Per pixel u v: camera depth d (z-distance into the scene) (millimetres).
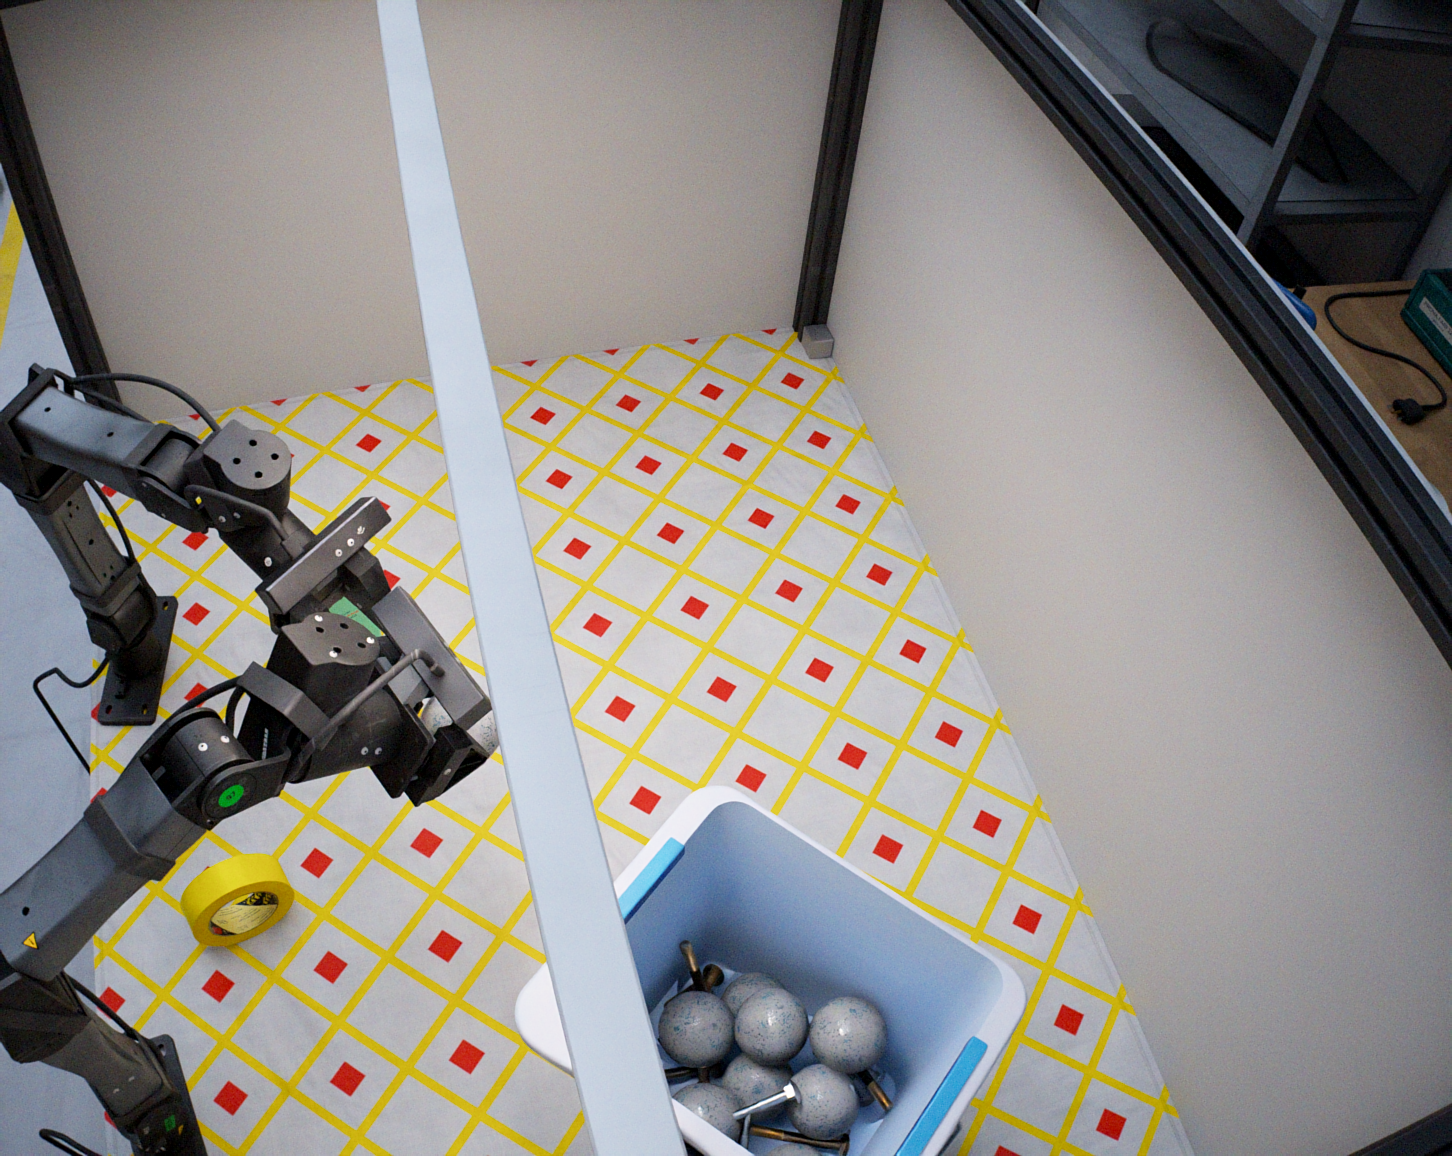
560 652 1503
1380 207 1991
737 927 1192
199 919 1151
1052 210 1174
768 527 1654
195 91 1315
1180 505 1059
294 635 828
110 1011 977
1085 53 3038
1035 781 1438
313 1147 1110
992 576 1465
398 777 947
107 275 1471
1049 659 1356
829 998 1173
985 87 1249
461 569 1568
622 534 1626
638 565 1596
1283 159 1819
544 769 562
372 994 1217
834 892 1029
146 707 1394
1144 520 1121
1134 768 1208
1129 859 1243
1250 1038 1053
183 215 1442
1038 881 1363
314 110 1389
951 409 1495
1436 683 776
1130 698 1197
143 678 1411
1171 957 1181
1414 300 1795
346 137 1433
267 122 1381
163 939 1224
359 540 982
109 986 1183
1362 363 1752
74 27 1196
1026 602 1389
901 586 1611
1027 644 1404
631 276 1746
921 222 1476
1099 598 1227
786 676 1509
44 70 1222
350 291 1620
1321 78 1696
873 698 1500
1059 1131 1183
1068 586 1286
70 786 2098
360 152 1456
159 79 1286
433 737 937
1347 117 2187
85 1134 1715
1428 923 805
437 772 951
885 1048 1174
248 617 1493
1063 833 1385
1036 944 1314
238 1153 1095
